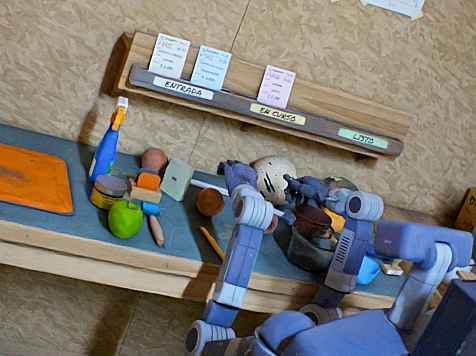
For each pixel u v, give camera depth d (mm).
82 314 2494
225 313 1733
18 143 2083
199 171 2374
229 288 1711
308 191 1977
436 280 1452
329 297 1885
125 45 2160
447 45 2407
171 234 1936
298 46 2288
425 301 1468
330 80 2360
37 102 2165
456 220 2644
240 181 1853
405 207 2628
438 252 1435
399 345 1427
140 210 1818
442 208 2671
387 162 2534
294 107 2202
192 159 2358
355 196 1864
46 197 1852
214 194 2069
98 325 2527
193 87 2057
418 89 2448
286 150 2423
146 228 1917
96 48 2143
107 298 2491
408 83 2430
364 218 1861
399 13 2321
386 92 2424
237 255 1716
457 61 2440
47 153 2094
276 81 2147
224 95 2089
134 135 2280
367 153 2324
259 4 2205
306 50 2299
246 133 2366
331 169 2492
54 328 2491
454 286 1339
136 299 2519
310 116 2183
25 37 2079
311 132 2200
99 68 2169
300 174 2472
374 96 2419
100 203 1909
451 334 1328
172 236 1929
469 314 1302
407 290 1487
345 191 1910
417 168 2573
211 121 2321
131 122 2261
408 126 2320
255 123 2193
